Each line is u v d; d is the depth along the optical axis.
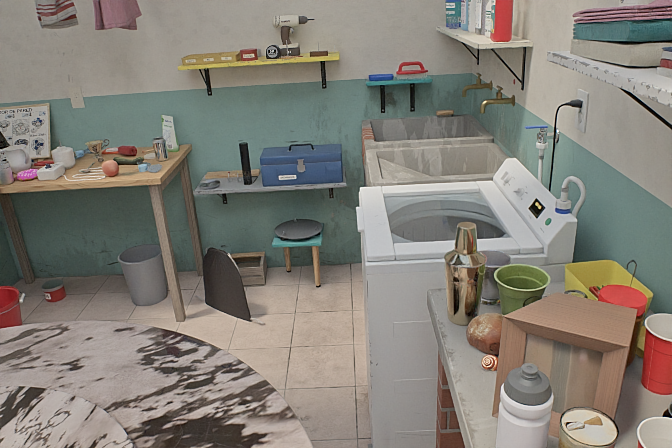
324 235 3.309
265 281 3.216
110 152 2.997
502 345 0.928
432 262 1.457
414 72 2.840
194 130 3.063
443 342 1.186
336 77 2.943
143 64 2.922
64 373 1.316
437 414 1.524
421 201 1.881
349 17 2.822
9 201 3.181
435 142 2.545
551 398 0.780
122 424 1.147
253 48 2.765
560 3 1.682
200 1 2.796
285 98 2.989
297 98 2.989
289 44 2.794
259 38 2.867
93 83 2.962
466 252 1.171
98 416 1.129
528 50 2.010
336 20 2.829
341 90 2.970
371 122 2.990
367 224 1.651
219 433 1.110
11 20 2.832
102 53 2.900
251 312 2.934
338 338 2.673
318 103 2.999
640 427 0.757
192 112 3.023
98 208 3.252
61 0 2.573
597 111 1.478
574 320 0.906
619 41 0.930
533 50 1.956
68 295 3.212
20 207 3.253
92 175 2.650
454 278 1.186
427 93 2.972
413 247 1.491
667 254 1.174
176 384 1.259
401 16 2.818
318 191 3.199
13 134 2.977
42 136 2.980
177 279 2.810
